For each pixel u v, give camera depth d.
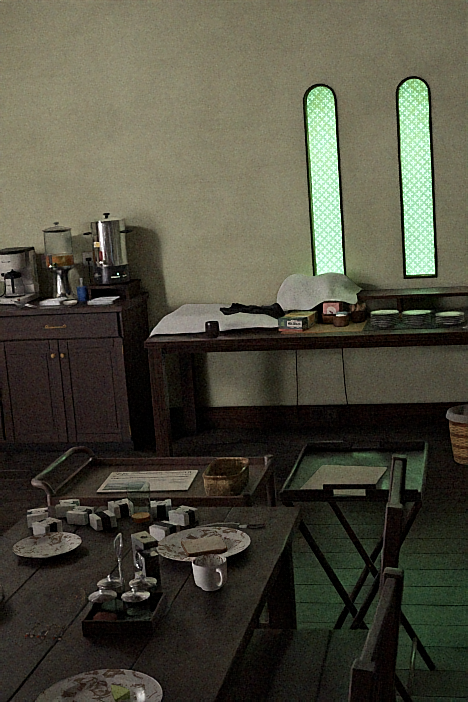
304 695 2.645
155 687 2.087
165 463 3.721
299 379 6.773
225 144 6.585
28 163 6.861
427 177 6.453
